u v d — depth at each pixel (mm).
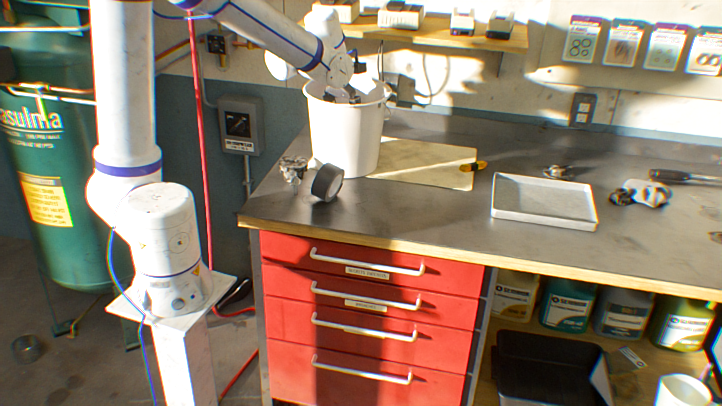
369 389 1958
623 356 2251
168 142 2556
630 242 1638
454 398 1892
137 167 1401
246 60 2285
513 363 2192
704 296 1499
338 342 1880
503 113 2162
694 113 2019
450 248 1596
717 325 2301
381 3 2064
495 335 2324
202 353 1614
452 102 2188
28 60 1789
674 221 1742
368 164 1893
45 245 2170
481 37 1850
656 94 2015
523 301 2329
